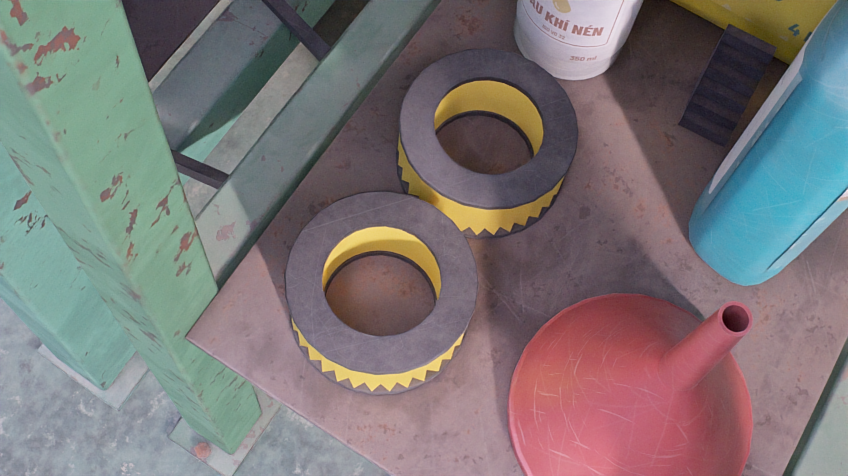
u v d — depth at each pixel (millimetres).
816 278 528
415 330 462
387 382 478
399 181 534
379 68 566
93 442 741
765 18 549
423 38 569
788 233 457
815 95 381
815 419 507
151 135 348
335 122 550
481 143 546
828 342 514
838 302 523
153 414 753
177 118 657
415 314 507
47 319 597
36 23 253
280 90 863
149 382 762
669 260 527
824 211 434
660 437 429
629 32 545
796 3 527
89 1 269
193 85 667
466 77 514
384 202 485
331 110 552
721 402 444
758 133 432
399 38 573
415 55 564
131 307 449
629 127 555
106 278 427
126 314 475
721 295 521
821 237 537
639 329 453
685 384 406
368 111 549
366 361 456
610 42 531
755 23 557
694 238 520
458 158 541
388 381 475
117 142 328
